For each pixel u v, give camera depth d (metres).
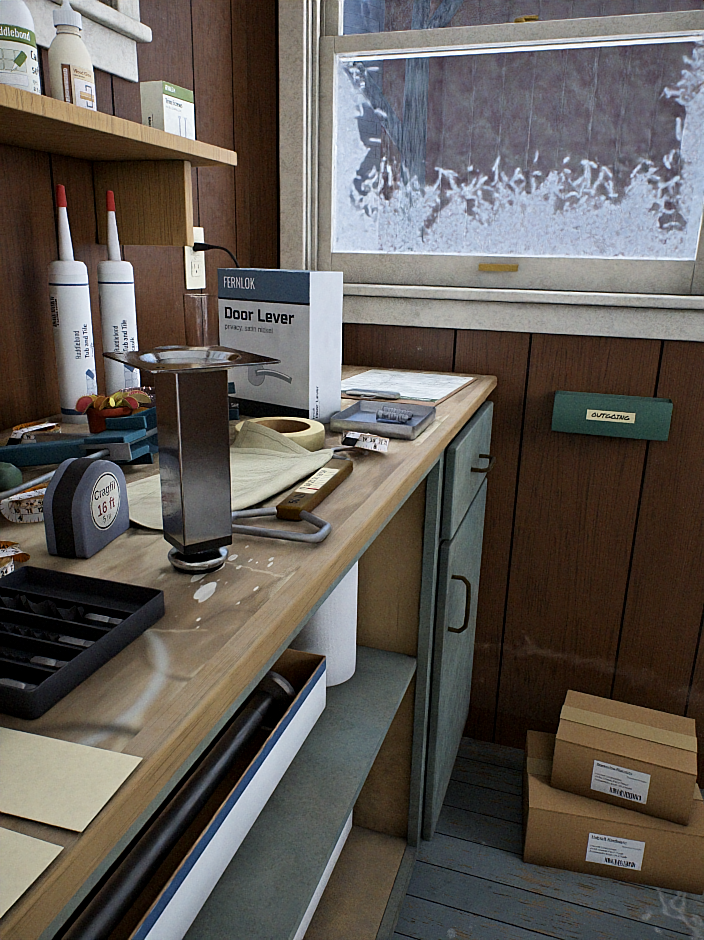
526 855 1.409
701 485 1.451
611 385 1.454
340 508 0.695
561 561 1.585
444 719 1.299
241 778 0.791
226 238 1.508
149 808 0.384
